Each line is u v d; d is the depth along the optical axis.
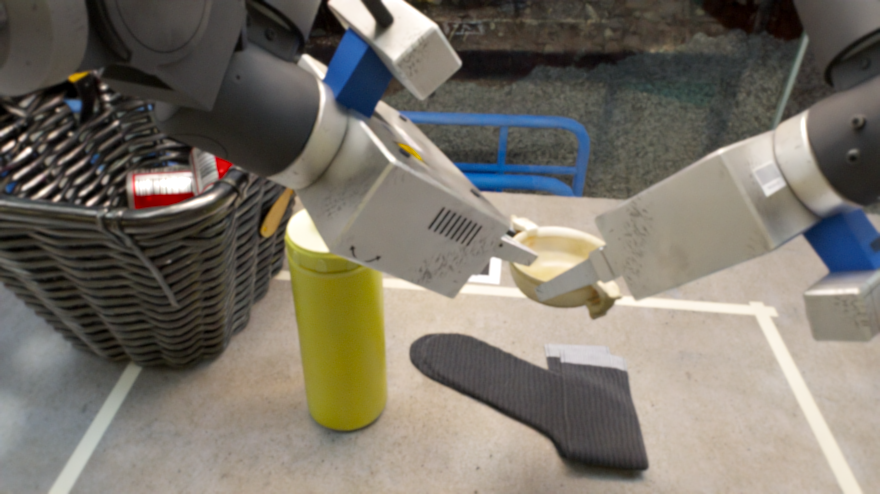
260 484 0.537
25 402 0.601
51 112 0.662
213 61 0.243
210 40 0.239
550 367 0.646
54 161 0.658
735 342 0.688
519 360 0.649
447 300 0.733
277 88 0.278
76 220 0.455
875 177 0.285
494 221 0.318
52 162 0.655
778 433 0.592
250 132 0.277
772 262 0.807
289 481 0.540
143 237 0.468
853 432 0.595
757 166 0.301
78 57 0.189
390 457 0.561
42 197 0.641
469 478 0.546
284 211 0.683
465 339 0.672
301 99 0.287
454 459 0.561
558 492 0.537
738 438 0.586
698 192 0.303
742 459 0.568
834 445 0.582
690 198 0.307
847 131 0.286
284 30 0.288
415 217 0.293
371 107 0.315
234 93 0.265
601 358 0.654
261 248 0.665
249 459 0.556
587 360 0.651
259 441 0.571
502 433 0.584
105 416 0.589
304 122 0.288
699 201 0.304
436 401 0.613
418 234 0.300
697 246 0.311
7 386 0.616
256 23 0.279
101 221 0.450
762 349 0.680
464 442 0.576
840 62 0.299
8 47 0.174
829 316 0.294
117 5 0.193
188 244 0.490
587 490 0.539
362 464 0.555
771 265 0.801
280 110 0.280
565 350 0.662
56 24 0.175
